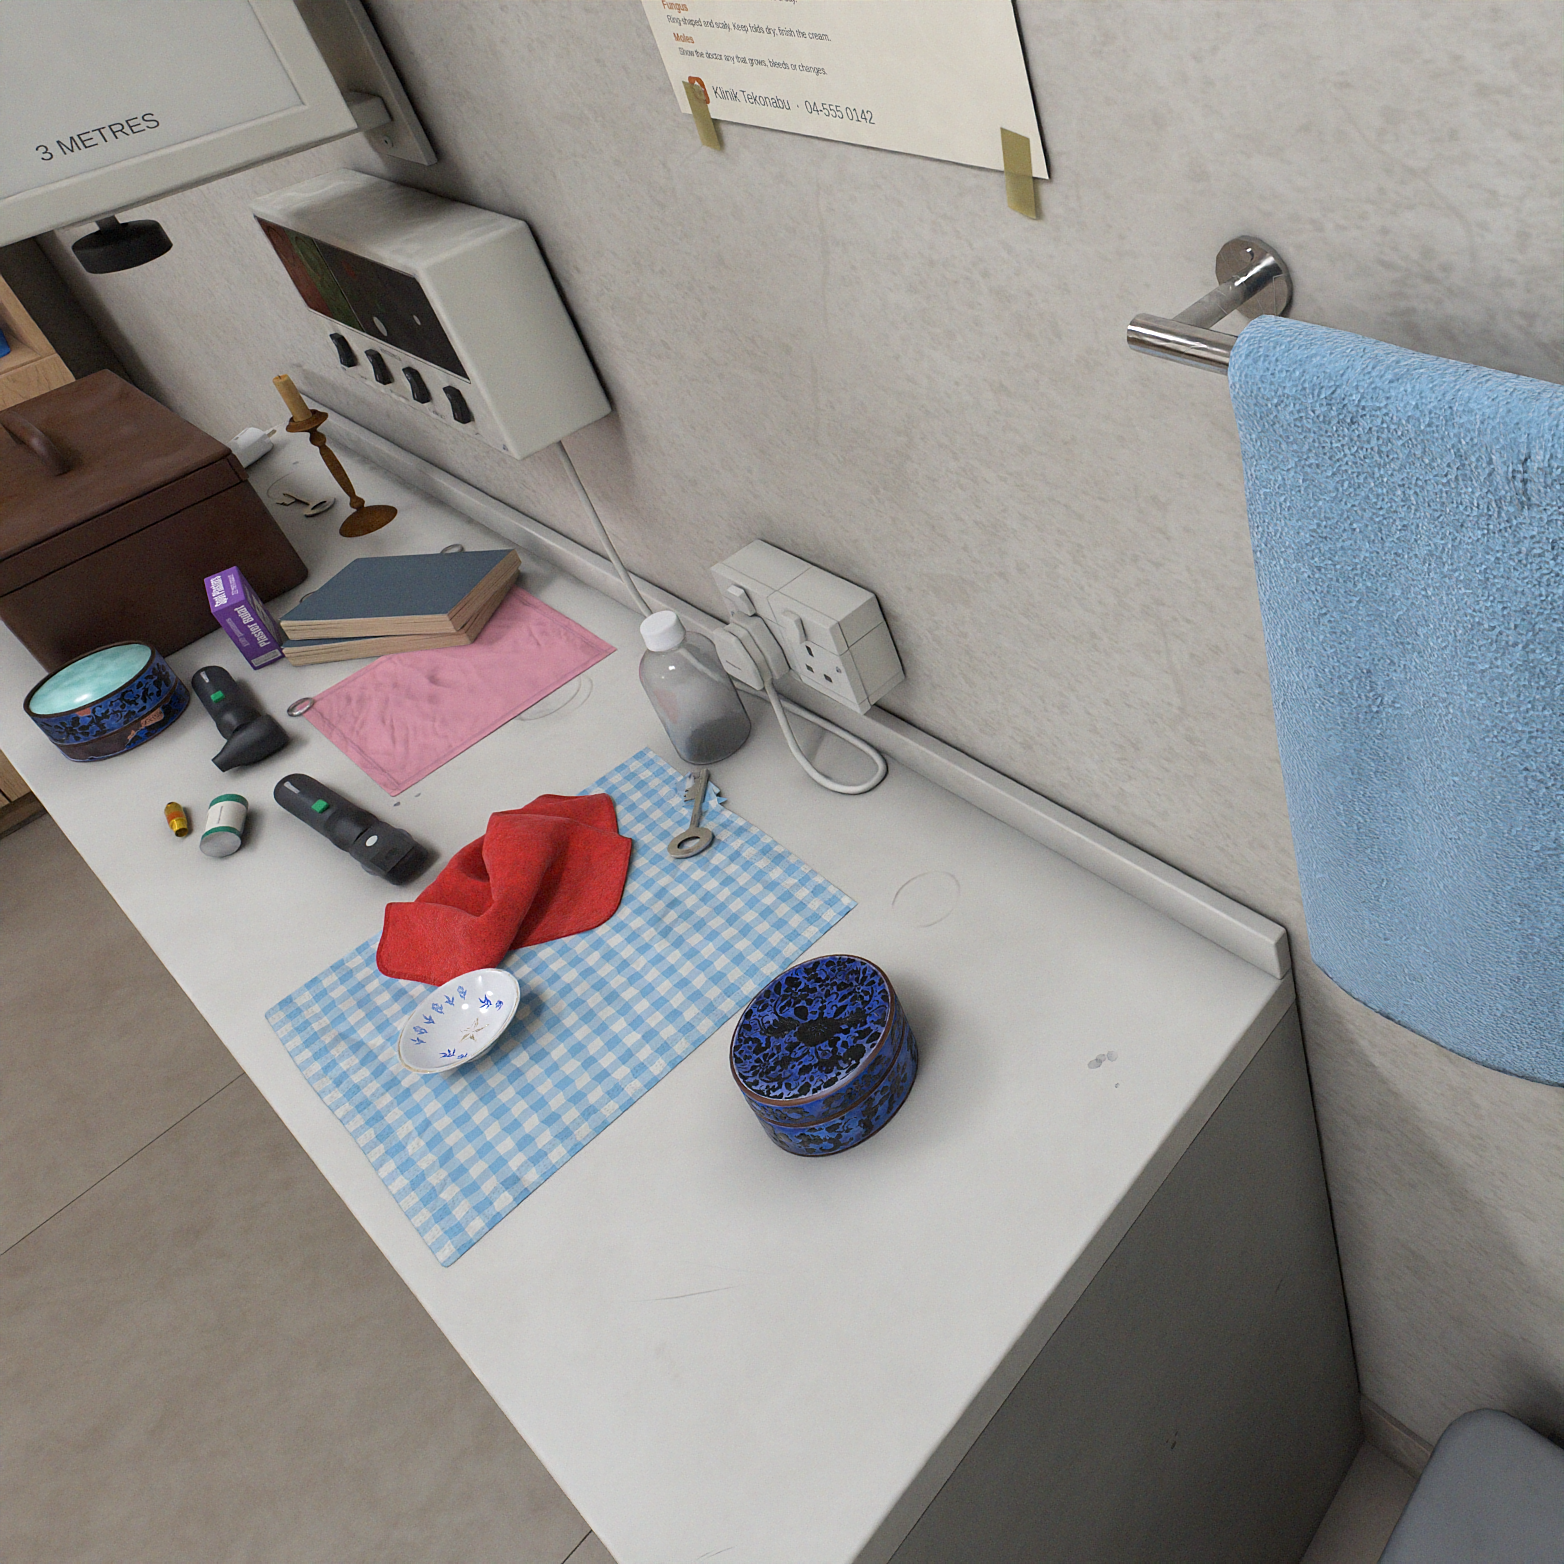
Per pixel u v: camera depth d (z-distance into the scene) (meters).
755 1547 0.621
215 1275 1.534
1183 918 0.879
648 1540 0.628
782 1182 0.768
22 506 1.229
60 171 0.765
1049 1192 0.745
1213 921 0.854
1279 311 0.546
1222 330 0.578
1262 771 0.752
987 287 0.667
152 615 1.265
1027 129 0.582
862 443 0.836
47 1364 1.471
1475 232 0.471
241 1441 1.381
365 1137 0.823
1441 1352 1.050
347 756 1.131
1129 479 0.680
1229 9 0.485
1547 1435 1.008
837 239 0.728
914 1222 0.740
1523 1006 0.585
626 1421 0.672
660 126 0.780
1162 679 0.765
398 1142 0.818
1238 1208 0.877
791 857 0.976
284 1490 1.338
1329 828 0.584
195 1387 1.432
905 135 0.637
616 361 1.006
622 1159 0.792
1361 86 0.468
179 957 0.965
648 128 0.790
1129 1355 0.798
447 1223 0.770
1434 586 0.471
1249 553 0.651
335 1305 1.488
